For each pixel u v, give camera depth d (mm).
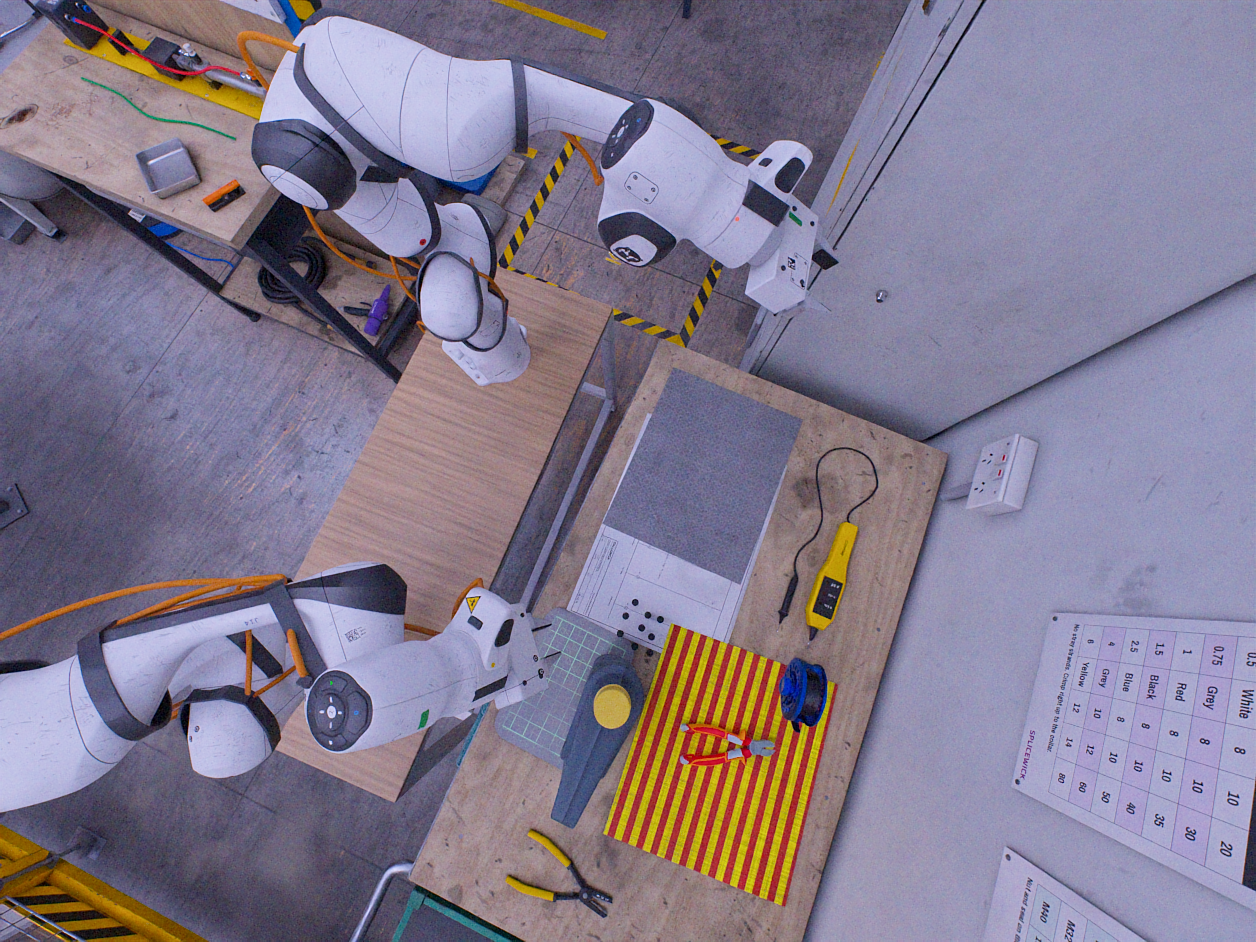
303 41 535
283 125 516
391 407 1193
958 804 622
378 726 429
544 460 1165
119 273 2063
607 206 537
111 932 1419
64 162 1137
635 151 450
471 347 1066
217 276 2064
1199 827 388
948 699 715
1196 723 418
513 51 2354
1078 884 457
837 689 872
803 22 2411
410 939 815
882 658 884
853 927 709
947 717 703
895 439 979
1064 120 469
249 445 1897
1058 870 478
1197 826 390
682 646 884
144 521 1827
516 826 819
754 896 799
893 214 631
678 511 940
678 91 2307
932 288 712
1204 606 452
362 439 1906
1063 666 557
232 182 1099
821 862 811
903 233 650
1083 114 459
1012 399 869
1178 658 451
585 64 2339
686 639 887
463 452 1168
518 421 1187
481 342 1047
